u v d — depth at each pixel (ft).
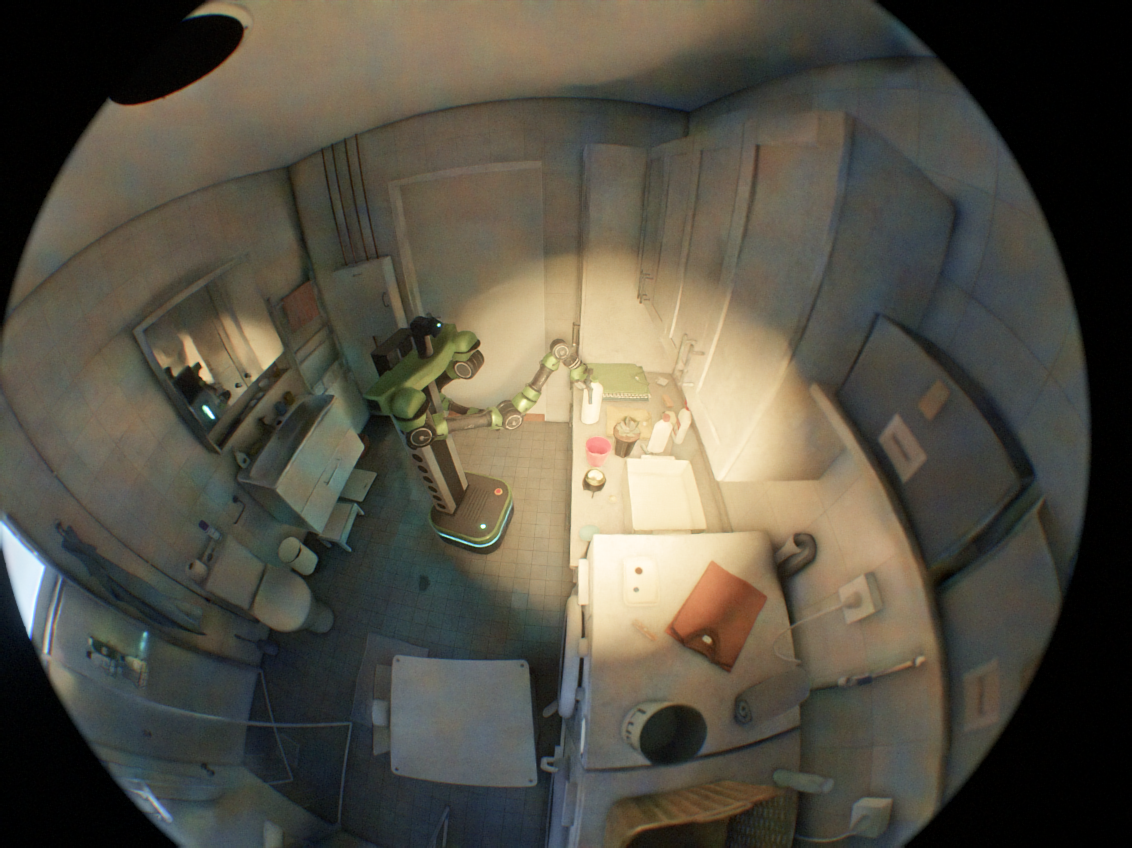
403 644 4.844
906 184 0.376
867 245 0.704
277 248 4.529
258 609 3.654
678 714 1.443
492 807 2.629
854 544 1.397
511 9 0.797
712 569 2.232
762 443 1.689
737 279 1.649
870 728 0.545
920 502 0.557
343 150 3.820
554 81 2.578
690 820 0.569
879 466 0.818
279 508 4.879
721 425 2.002
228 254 3.284
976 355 0.428
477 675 2.495
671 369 5.825
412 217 5.391
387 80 1.763
